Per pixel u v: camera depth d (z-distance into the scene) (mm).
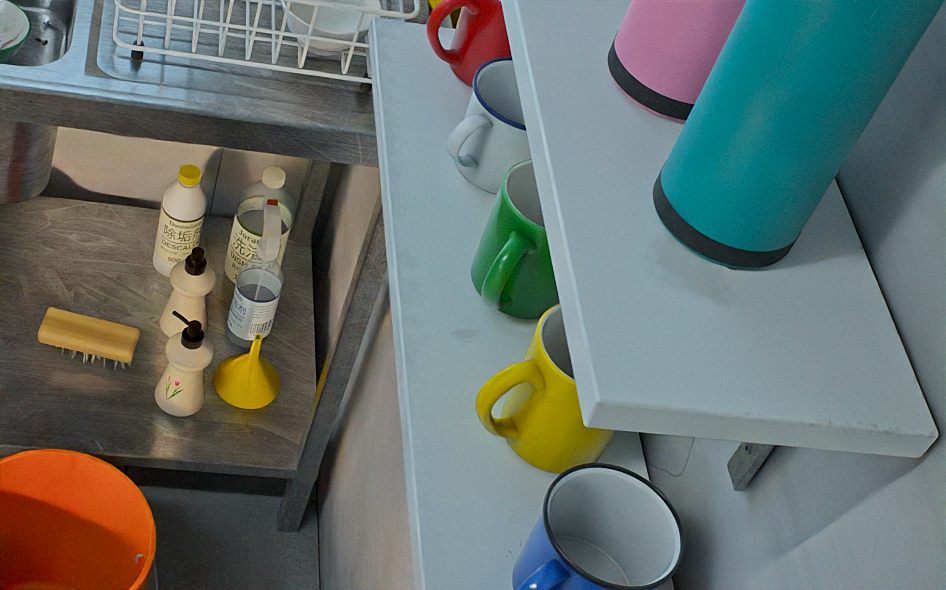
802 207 687
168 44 1562
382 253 1750
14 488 1880
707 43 749
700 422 646
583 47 819
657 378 649
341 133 1573
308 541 2182
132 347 2098
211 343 2196
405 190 1135
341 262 2283
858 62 619
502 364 1028
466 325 1047
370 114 1603
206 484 2212
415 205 1126
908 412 671
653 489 877
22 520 1930
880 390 677
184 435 2065
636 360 653
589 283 682
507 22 846
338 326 1874
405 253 1085
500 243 1027
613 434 954
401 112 1203
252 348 2094
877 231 747
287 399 2154
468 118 1103
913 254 712
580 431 930
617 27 841
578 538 931
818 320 701
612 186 737
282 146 1582
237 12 1689
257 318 2152
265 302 2129
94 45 1583
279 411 2135
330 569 2075
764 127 653
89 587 2009
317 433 2007
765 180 670
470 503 936
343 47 1597
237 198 2415
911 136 726
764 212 683
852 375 679
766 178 669
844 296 718
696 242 707
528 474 964
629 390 639
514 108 1191
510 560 912
